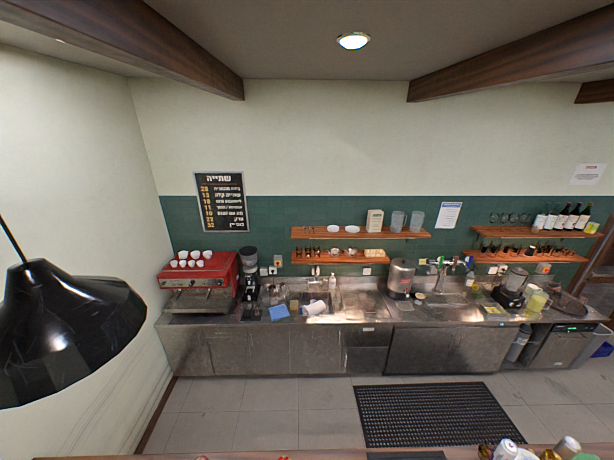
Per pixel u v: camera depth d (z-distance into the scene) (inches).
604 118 83.45
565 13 29.93
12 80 45.18
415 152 86.80
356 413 92.32
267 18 31.89
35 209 48.99
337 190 92.18
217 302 94.00
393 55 48.61
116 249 70.49
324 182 90.72
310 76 70.95
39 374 15.65
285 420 89.97
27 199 47.56
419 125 82.94
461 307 96.91
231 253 96.90
